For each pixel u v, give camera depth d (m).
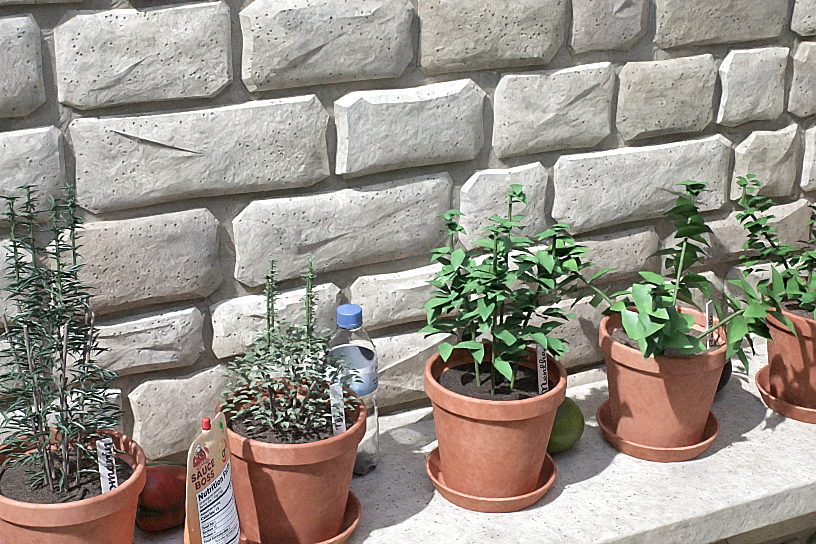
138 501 1.499
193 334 1.599
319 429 1.496
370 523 1.561
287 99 1.561
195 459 1.325
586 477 1.664
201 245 1.565
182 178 1.528
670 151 1.835
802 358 1.773
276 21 1.517
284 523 1.472
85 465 1.415
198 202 1.562
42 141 1.444
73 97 1.448
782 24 1.853
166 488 1.504
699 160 1.862
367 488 1.630
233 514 1.384
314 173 1.601
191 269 1.566
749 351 2.001
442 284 1.570
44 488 1.372
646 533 1.568
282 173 1.581
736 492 1.640
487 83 1.685
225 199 1.577
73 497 1.359
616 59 1.762
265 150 1.562
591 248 1.832
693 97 1.819
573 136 1.757
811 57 1.893
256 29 1.512
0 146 1.425
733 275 1.975
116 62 1.453
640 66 1.774
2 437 1.534
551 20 1.677
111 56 1.449
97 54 1.444
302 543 1.489
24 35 1.401
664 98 1.801
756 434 1.772
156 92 1.483
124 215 1.527
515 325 1.538
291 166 1.584
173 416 1.623
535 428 1.553
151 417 1.611
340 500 1.495
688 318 1.617
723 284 1.982
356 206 1.644
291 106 1.560
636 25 1.739
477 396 1.576
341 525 1.531
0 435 1.532
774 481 1.665
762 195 1.783
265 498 1.459
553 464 1.640
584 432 1.767
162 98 1.489
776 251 1.789
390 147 1.631
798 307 1.831
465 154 1.692
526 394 1.583
